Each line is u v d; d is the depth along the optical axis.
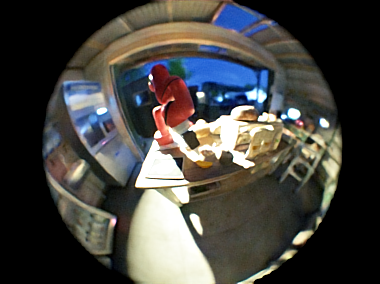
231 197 0.807
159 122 0.464
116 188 0.897
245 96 4.386
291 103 0.770
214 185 0.826
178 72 10.724
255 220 0.459
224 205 0.736
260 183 0.853
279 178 0.733
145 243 0.323
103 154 0.615
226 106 5.657
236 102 4.457
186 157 0.441
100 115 0.570
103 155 0.612
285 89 0.818
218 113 3.451
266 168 0.866
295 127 0.711
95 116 0.500
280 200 0.499
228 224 0.526
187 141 0.249
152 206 0.759
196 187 0.830
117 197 0.759
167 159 0.431
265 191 0.719
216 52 1.078
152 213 0.676
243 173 0.902
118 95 0.764
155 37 0.307
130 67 0.977
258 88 1.739
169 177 0.321
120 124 0.953
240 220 0.527
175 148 0.527
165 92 0.200
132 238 0.324
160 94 0.207
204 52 1.155
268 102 1.171
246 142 0.482
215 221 0.588
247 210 0.601
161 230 0.506
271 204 0.528
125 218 0.523
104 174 0.659
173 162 0.407
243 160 0.371
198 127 0.560
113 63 0.371
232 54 1.102
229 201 0.767
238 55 0.971
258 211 0.536
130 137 1.149
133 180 1.102
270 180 0.828
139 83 1.504
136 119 2.141
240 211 0.620
